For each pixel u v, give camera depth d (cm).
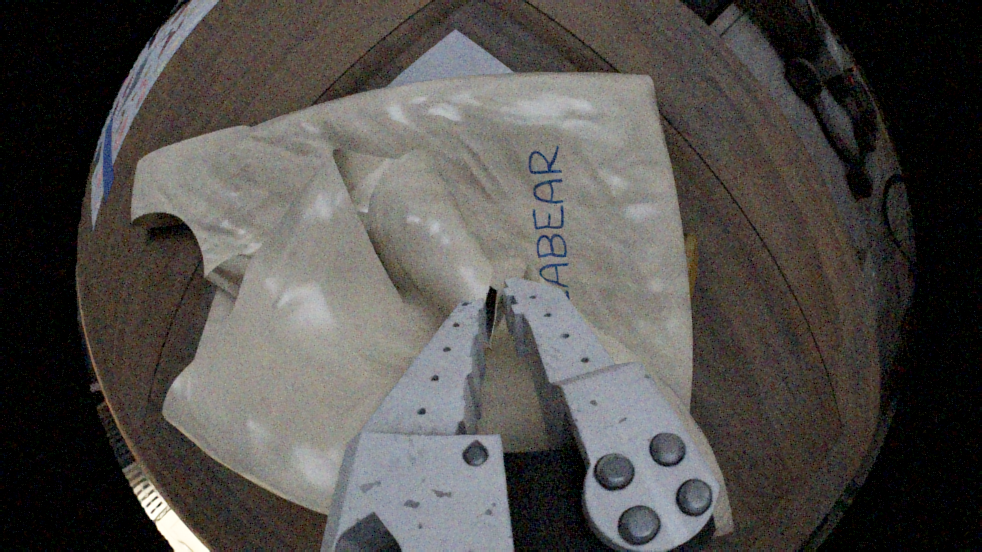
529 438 9.8
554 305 9.8
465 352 8.5
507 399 11.3
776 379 20.6
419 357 8.5
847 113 76.1
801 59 74.8
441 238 11.0
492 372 12.7
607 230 16.6
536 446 9.6
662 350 16.1
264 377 8.9
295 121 15.6
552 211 17.1
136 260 17.8
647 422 5.1
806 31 62.9
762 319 20.3
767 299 20.2
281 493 7.2
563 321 9.1
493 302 14.0
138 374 18.3
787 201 18.9
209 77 17.3
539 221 17.5
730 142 18.6
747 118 18.6
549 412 7.7
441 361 8.3
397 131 16.0
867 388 20.4
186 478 19.9
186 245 18.0
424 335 14.4
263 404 8.2
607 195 16.1
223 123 17.6
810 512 21.1
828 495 21.2
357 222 12.4
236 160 15.4
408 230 11.2
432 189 12.0
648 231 16.0
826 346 19.7
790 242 19.1
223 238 16.2
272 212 16.8
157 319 18.1
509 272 12.8
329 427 8.5
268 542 20.3
